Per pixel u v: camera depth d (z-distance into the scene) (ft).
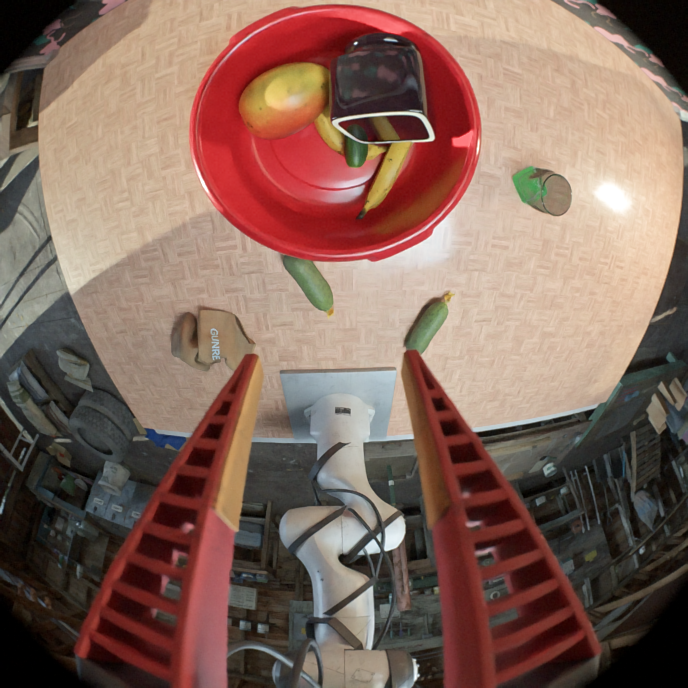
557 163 1.310
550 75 0.904
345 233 1.434
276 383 2.439
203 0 0.642
